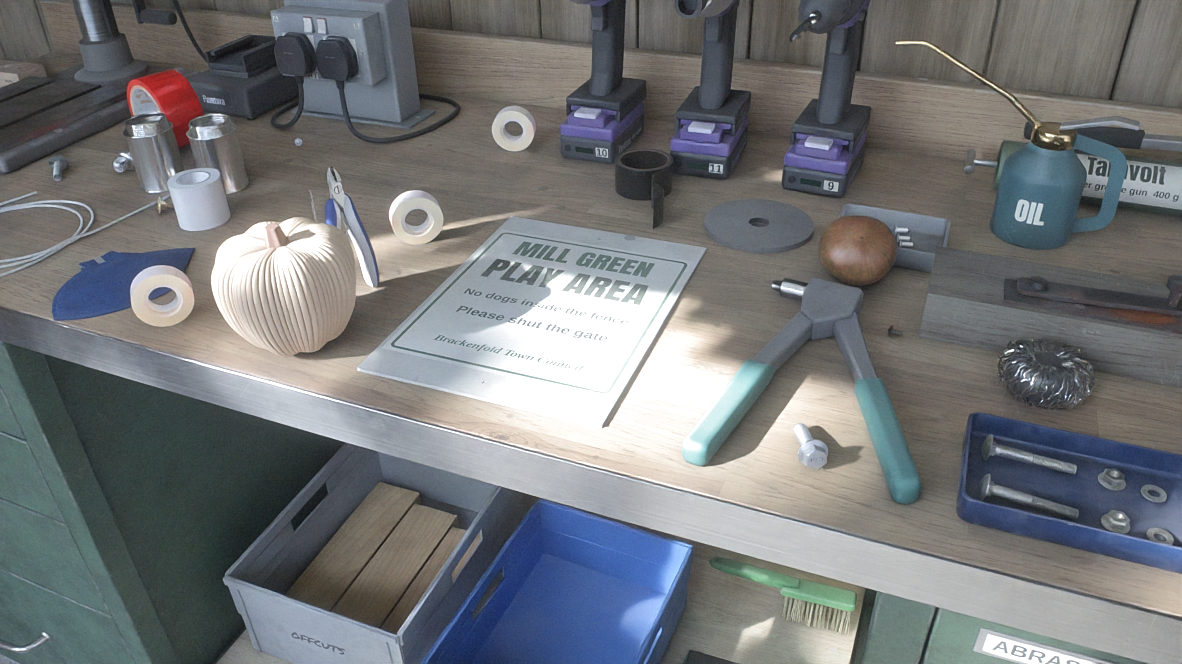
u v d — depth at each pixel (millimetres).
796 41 1129
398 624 1402
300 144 1183
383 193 1050
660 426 689
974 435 666
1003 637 626
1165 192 939
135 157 1045
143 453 1199
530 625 1443
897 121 1108
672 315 819
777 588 1501
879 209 943
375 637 1243
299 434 1517
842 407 703
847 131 992
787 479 637
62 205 1046
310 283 713
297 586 1468
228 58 1290
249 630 1388
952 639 648
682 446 646
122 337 806
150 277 791
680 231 955
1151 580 551
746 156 1120
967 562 570
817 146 988
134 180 1101
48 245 961
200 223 977
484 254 915
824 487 629
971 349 765
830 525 599
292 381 746
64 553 1177
